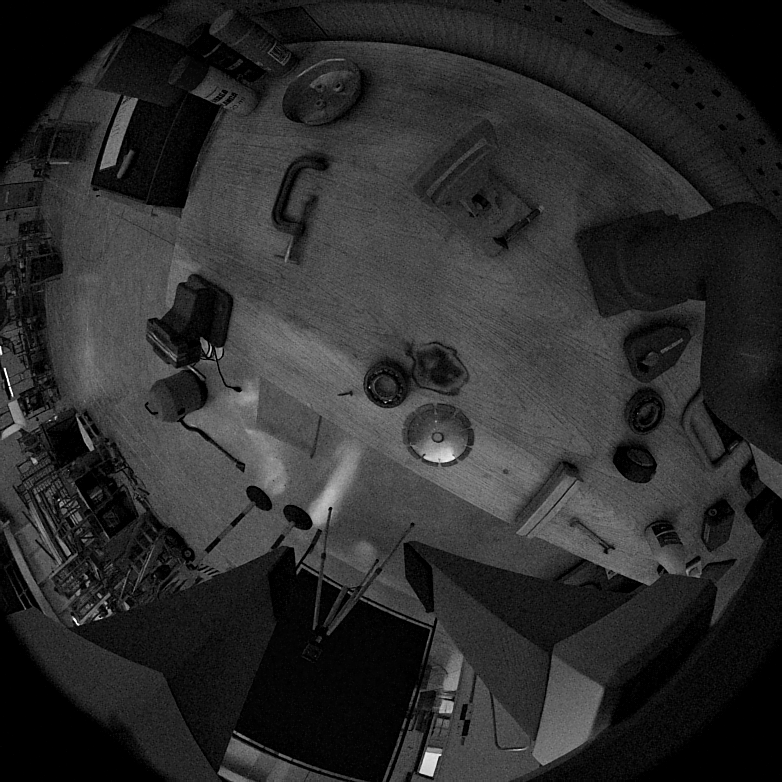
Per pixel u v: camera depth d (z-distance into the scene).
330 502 1.917
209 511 2.695
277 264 0.447
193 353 0.513
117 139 0.329
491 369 0.417
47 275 2.175
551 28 0.104
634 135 0.221
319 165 0.343
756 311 0.078
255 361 0.536
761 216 0.052
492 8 0.106
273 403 1.719
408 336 0.434
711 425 0.320
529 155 0.283
